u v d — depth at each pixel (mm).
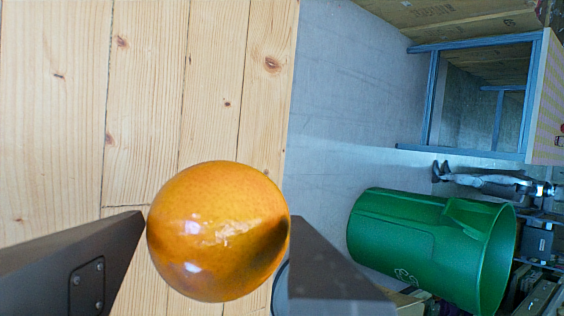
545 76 1911
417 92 2641
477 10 1909
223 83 415
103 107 327
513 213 1924
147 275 377
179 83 377
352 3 1965
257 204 161
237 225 153
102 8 316
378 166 2372
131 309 369
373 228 2050
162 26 356
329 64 1889
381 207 2081
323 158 1949
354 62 2043
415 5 1922
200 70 392
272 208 166
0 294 90
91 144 323
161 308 394
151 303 384
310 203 1917
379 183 2408
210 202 154
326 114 1921
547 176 7000
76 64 307
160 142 370
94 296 133
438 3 1877
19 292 96
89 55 314
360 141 2185
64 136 308
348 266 104
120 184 346
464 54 2717
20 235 294
